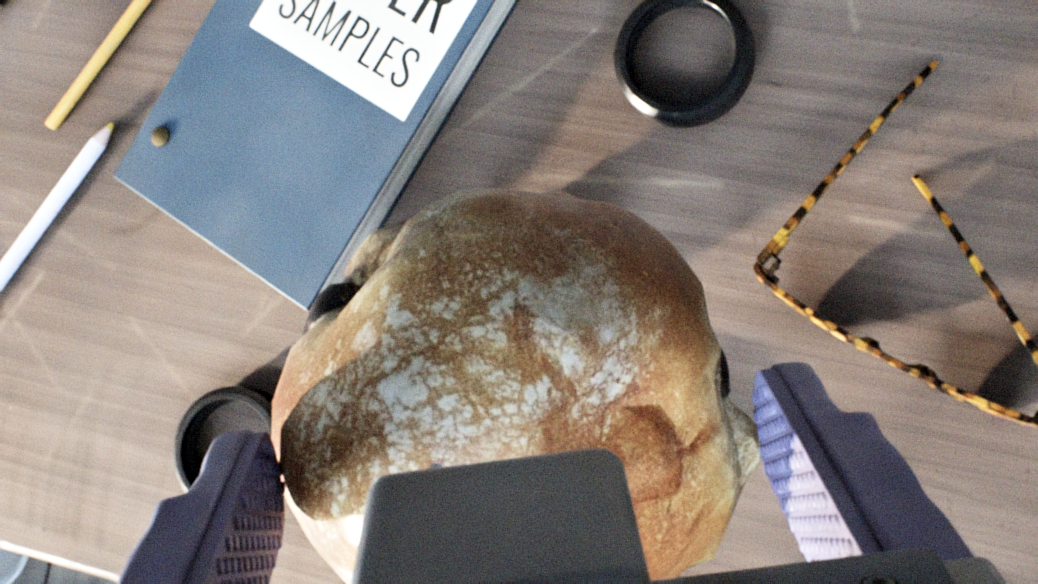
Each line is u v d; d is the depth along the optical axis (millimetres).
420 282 271
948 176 594
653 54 640
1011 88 590
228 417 685
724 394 294
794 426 251
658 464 272
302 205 658
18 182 737
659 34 640
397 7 654
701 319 285
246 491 259
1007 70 592
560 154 648
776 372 278
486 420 260
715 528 289
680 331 277
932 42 602
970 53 597
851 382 597
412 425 264
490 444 260
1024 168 585
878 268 599
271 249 660
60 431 713
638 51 642
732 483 287
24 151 738
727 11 614
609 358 267
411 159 660
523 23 661
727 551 605
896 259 597
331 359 278
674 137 632
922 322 591
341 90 658
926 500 217
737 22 612
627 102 641
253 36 676
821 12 618
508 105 658
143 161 687
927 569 176
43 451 715
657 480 273
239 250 666
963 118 595
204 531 238
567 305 264
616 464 167
